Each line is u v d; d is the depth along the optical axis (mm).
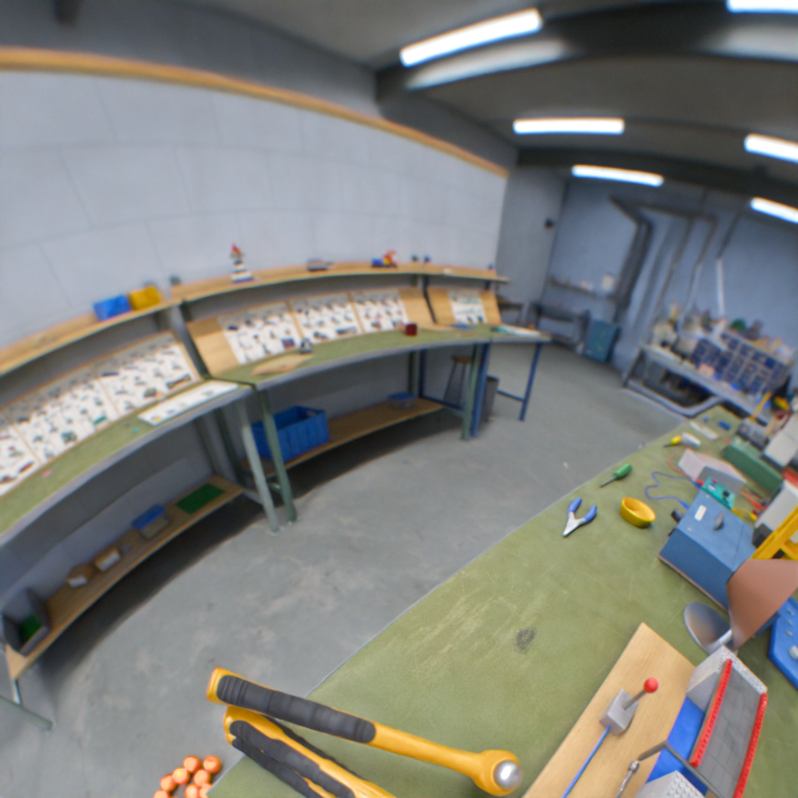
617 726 387
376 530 1802
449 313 1636
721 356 3208
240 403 1051
